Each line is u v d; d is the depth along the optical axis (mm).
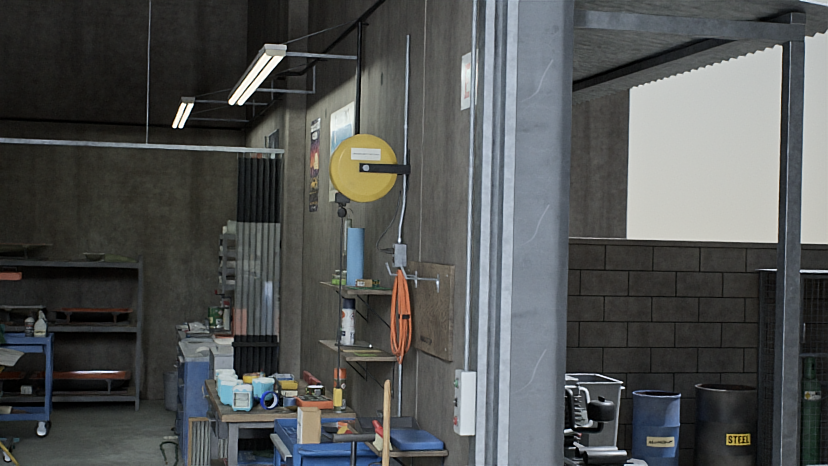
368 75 6394
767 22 4318
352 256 5928
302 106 8677
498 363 3895
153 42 13207
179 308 13279
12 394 12287
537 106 3906
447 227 4717
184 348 10092
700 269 9688
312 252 8227
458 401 3881
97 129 13076
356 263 5926
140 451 10105
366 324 6288
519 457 3896
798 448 9237
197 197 13319
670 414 9126
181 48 13275
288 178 8656
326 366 7530
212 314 12231
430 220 4989
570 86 3931
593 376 9400
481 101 3896
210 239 13352
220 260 12425
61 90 12991
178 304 13276
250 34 13092
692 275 9671
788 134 4332
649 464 9123
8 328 12089
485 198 3869
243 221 8668
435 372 4849
